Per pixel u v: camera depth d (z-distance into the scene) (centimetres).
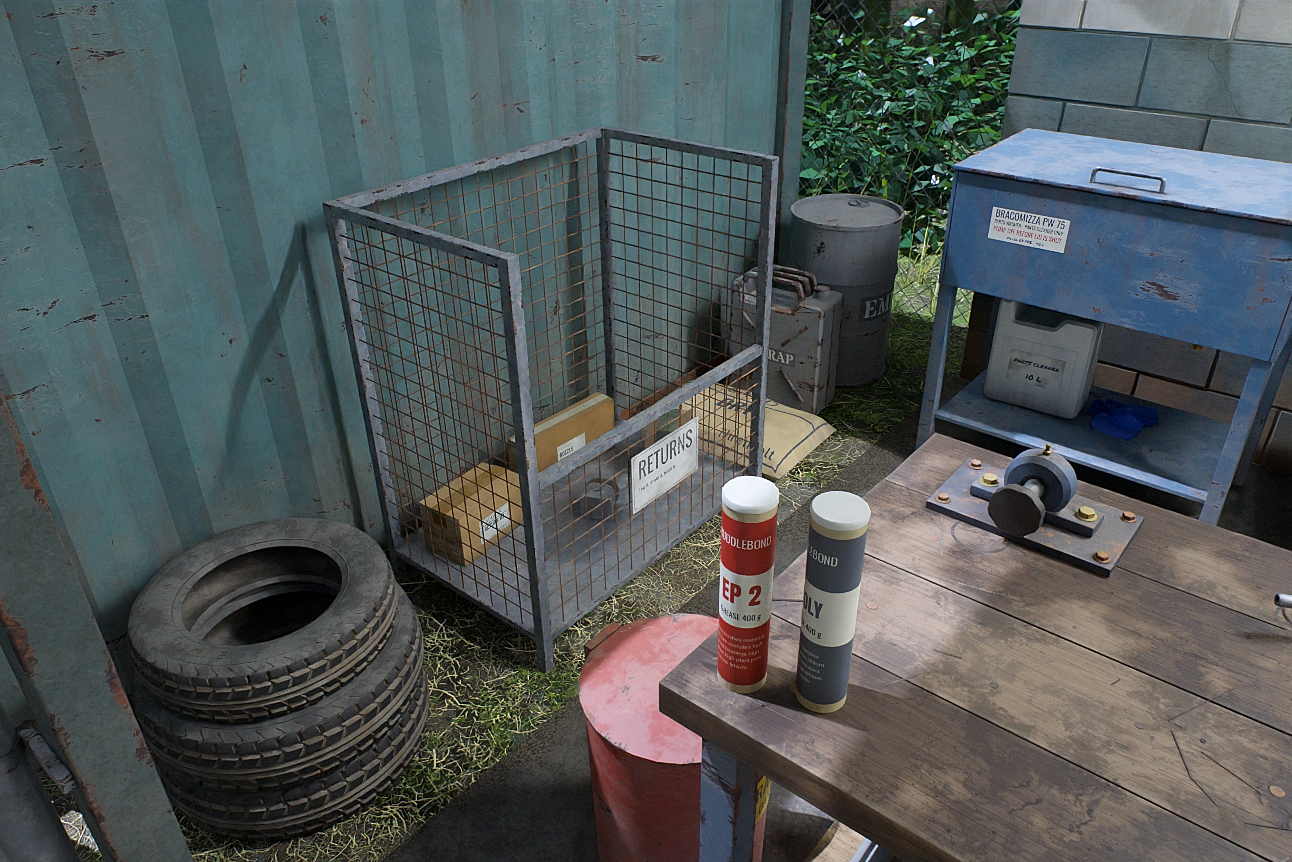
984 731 95.4
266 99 193.8
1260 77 256.0
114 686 109.9
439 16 218.6
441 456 267.3
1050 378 281.0
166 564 192.5
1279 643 105.5
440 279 234.0
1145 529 124.2
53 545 99.4
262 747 169.8
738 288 318.4
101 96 169.8
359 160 214.2
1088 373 276.8
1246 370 287.1
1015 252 251.0
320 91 204.6
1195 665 102.8
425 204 236.4
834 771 91.5
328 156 211.3
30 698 107.4
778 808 189.1
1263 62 254.2
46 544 98.8
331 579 203.5
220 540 198.2
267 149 196.7
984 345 338.8
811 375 316.6
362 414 241.8
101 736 110.6
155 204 183.0
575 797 192.1
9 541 95.8
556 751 202.3
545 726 208.3
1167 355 299.8
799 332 311.3
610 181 268.3
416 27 217.6
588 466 282.3
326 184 213.5
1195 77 265.5
